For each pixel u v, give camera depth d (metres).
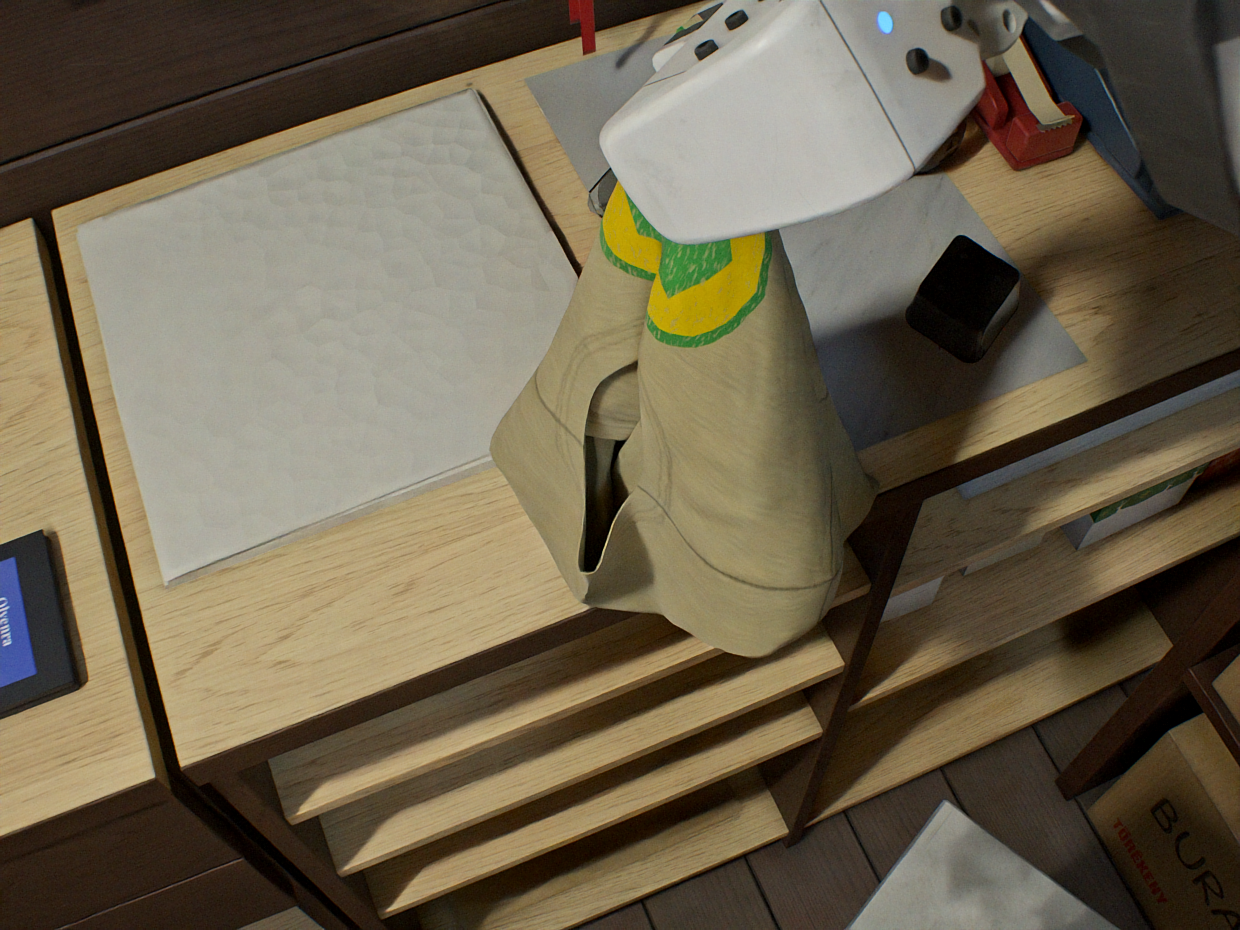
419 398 0.768
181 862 0.780
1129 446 0.981
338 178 0.865
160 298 0.816
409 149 0.876
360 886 1.057
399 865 1.115
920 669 1.148
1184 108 0.167
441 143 0.877
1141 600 1.595
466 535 0.735
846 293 0.813
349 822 0.975
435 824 0.972
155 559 0.734
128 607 0.754
